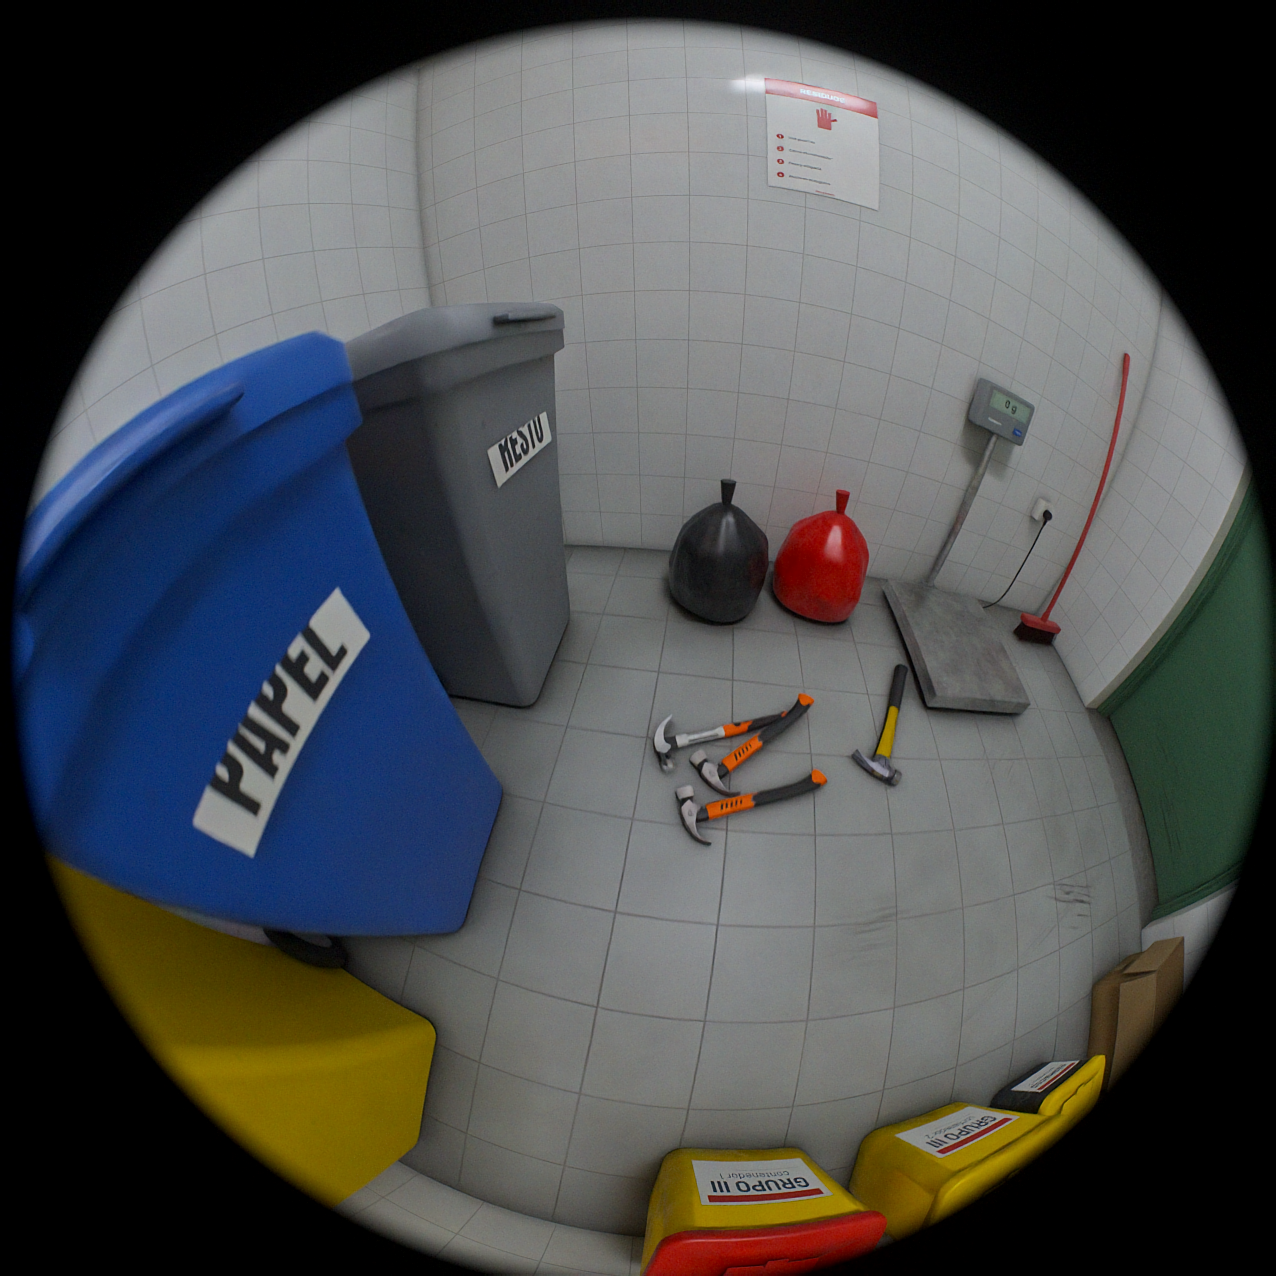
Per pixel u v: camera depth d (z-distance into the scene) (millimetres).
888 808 717
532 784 795
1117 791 560
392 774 376
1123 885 350
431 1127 244
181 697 116
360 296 469
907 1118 217
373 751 340
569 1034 447
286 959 316
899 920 544
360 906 293
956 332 552
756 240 538
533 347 468
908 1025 381
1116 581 645
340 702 287
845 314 642
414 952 521
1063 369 436
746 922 592
